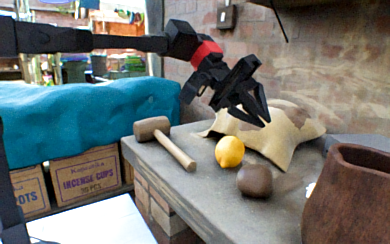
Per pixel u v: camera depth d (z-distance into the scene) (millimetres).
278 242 339
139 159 614
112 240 475
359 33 719
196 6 1375
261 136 619
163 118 720
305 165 589
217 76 411
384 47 670
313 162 606
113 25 8792
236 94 449
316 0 749
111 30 8801
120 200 610
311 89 889
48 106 1048
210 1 1272
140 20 4732
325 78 838
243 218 390
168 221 610
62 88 1146
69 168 1207
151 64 1930
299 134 627
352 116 782
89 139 1229
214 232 382
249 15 1072
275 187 486
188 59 441
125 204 595
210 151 656
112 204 591
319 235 260
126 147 694
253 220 386
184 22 389
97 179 1330
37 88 1193
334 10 768
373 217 217
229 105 438
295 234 355
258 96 408
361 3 698
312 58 866
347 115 797
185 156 555
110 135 1266
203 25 1356
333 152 258
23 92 1177
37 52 225
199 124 892
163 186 517
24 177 1073
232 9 1115
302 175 538
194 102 1559
